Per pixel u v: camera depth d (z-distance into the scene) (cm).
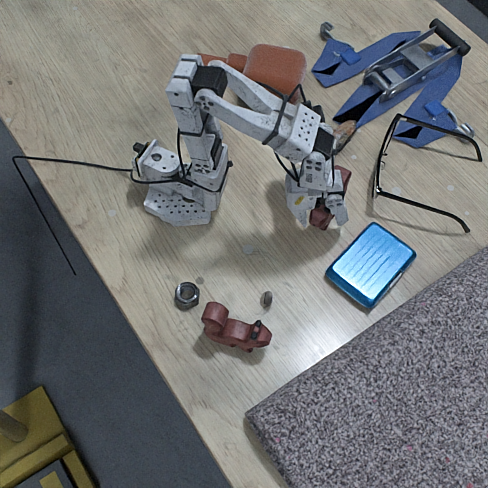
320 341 74.8
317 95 93.5
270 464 68.0
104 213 83.2
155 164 78.1
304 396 67.6
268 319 76.1
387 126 90.8
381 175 86.6
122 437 154.1
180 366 73.2
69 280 174.5
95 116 91.2
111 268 79.3
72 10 101.8
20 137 89.2
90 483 145.0
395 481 65.4
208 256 80.2
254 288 78.1
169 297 77.4
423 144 88.9
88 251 80.4
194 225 82.4
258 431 69.1
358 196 84.9
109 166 86.9
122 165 87.0
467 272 75.4
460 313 72.3
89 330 167.5
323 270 79.4
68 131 89.8
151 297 77.4
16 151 195.9
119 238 81.4
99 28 99.9
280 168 87.0
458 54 94.1
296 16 101.7
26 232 181.9
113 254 80.2
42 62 96.2
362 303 75.9
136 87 94.0
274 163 87.4
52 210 185.6
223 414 70.5
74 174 86.2
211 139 70.0
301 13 102.0
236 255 80.3
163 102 92.6
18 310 170.0
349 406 67.5
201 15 101.6
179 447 153.0
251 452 68.5
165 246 80.9
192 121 64.3
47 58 96.7
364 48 97.9
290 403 67.2
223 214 83.3
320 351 74.2
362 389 68.2
